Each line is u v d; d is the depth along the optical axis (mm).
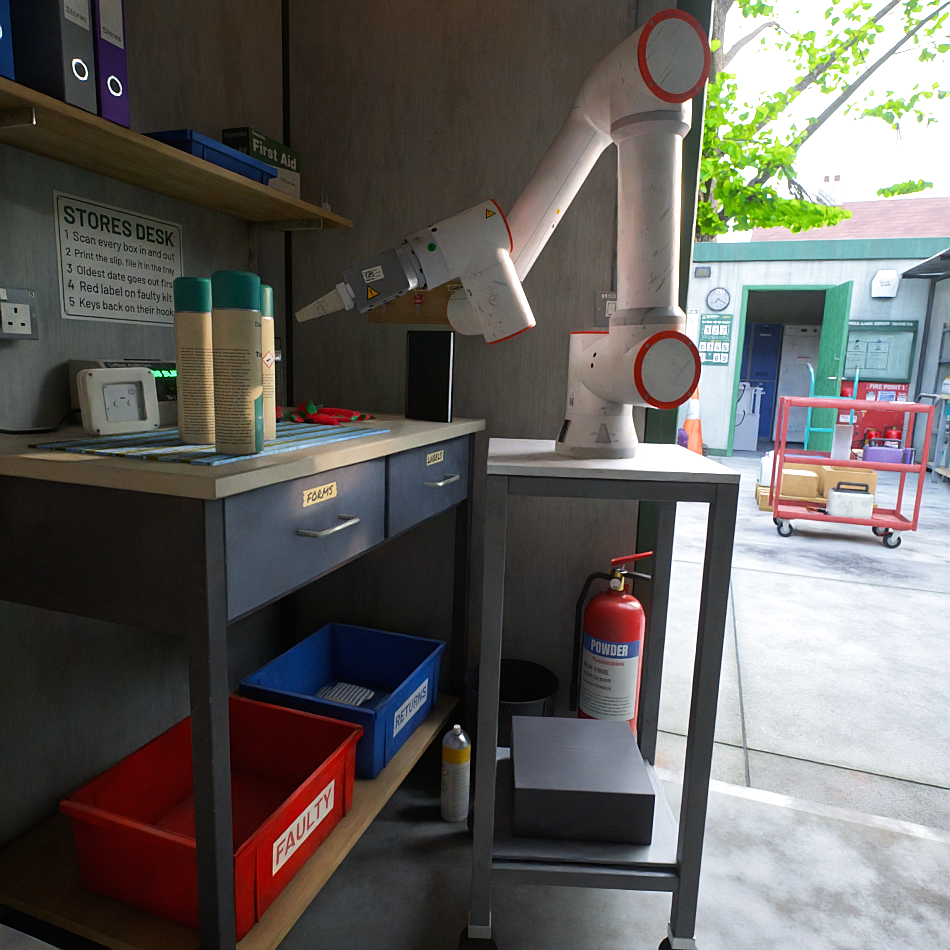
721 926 1302
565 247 1642
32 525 932
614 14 1529
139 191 1412
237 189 1398
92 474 856
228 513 864
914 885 1423
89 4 1005
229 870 927
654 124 939
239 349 910
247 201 1504
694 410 8117
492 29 1623
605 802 1191
